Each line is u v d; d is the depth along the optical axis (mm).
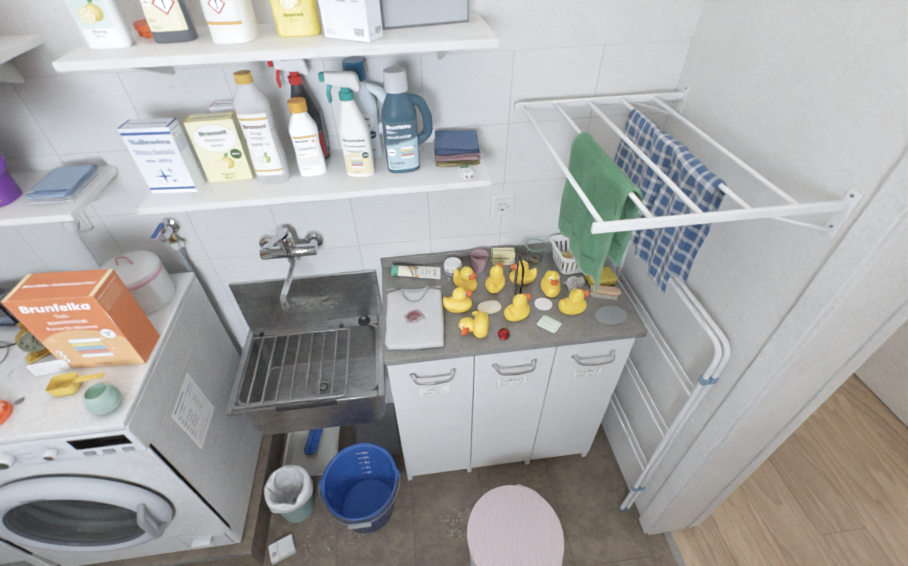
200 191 1108
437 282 1516
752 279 1070
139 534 1344
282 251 1395
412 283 1515
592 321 1369
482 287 1493
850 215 819
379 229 1482
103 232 1358
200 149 1082
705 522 1755
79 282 1022
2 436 1005
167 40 917
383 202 1414
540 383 1489
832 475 1883
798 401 1114
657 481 1615
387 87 1025
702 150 1202
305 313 1678
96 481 1150
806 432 2031
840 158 827
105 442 1051
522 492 1529
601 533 1732
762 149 1003
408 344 1288
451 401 1493
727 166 1115
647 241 1143
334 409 1515
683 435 1422
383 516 1680
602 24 1144
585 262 1060
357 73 1079
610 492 1847
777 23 932
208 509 1376
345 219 1438
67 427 1019
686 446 1412
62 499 1137
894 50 721
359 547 1710
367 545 1714
